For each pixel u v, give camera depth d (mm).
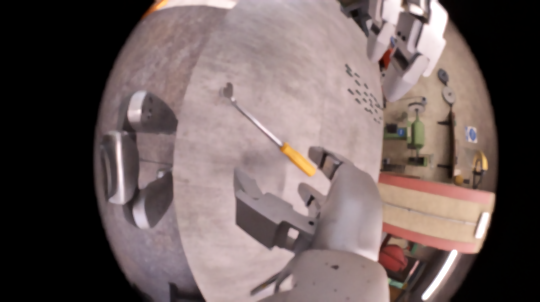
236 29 136
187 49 502
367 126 426
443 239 227
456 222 185
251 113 182
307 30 224
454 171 465
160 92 458
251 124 185
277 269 240
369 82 439
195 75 120
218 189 163
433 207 339
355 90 356
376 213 57
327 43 268
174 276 478
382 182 610
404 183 502
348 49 334
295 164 231
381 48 79
